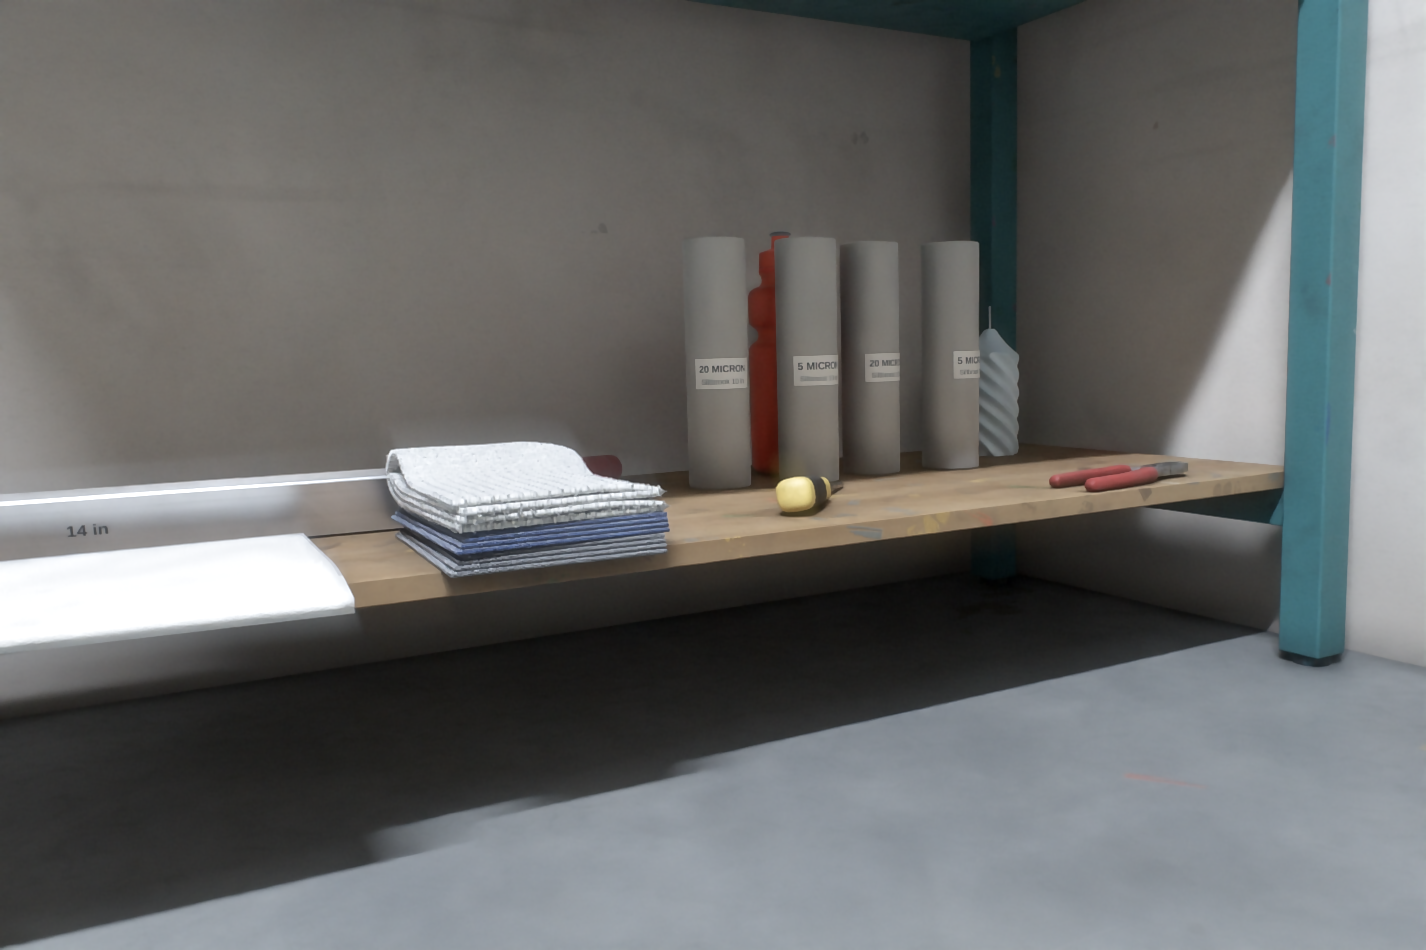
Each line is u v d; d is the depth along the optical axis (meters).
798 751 0.932
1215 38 1.271
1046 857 0.729
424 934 0.653
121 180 1.082
